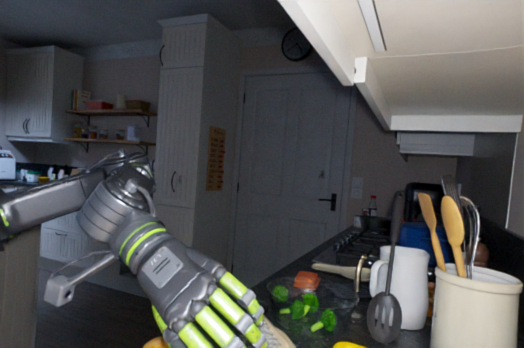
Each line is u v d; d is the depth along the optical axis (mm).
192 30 2899
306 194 3141
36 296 1973
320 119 3079
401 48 539
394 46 533
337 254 1245
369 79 639
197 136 2892
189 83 2918
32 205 598
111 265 3311
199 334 335
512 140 1036
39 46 4379
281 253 3244
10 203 579
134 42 3942
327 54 458
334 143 3026
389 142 2836
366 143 2909
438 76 679
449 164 2661
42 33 3909
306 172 3137
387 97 880
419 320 750
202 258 380
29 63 4125
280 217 3243
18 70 4210
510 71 626
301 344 650
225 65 3157
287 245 3221
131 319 2767
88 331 2521
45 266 3818
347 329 730
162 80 3034
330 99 3041
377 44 521
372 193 2894
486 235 1207
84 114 4160
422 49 536
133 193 442
